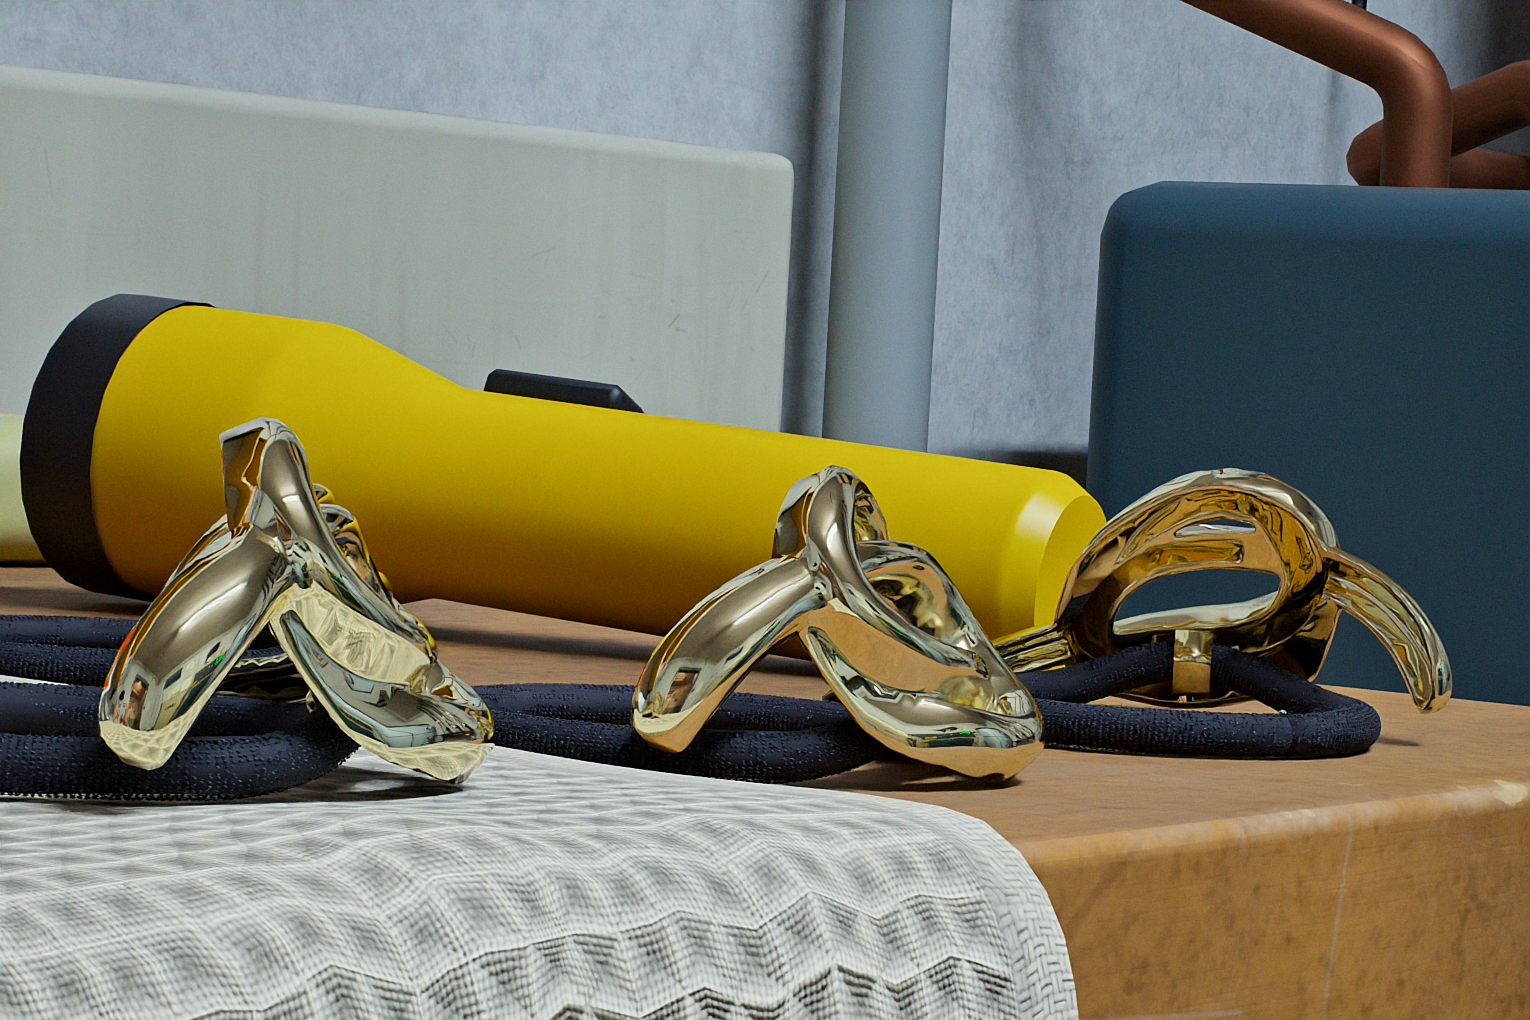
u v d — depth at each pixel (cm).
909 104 121.4
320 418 54.9
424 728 33.4
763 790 35.8
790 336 126.4
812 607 38.6
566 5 116.6
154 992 26.6
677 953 30.9
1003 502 51.1
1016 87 135.4
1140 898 37.2
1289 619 49.0
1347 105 153.3
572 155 114.2
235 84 106.2
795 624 38.5
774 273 122.1
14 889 27.0
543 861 30.4
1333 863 40.1
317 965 27.8
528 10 115.3
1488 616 117.9
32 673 44.5
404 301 109.1
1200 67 144.6
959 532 51.0
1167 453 124.3
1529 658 117.1
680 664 37.9
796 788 36.3
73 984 26.1
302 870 28.8
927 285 122.3
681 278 118.6
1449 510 118.6
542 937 29.7
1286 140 149.9
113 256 100.4
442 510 54.2
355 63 109.8
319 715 33.1
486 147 111.3
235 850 29.2
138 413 55.7
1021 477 51.5
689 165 118.5
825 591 38.7
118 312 57.1
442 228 110.1
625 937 30.5
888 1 121.2
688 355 119.1
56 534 56.7
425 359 110.0
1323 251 121.0
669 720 37.8
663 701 37.8
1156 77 142.3
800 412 127.1
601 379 116.0
